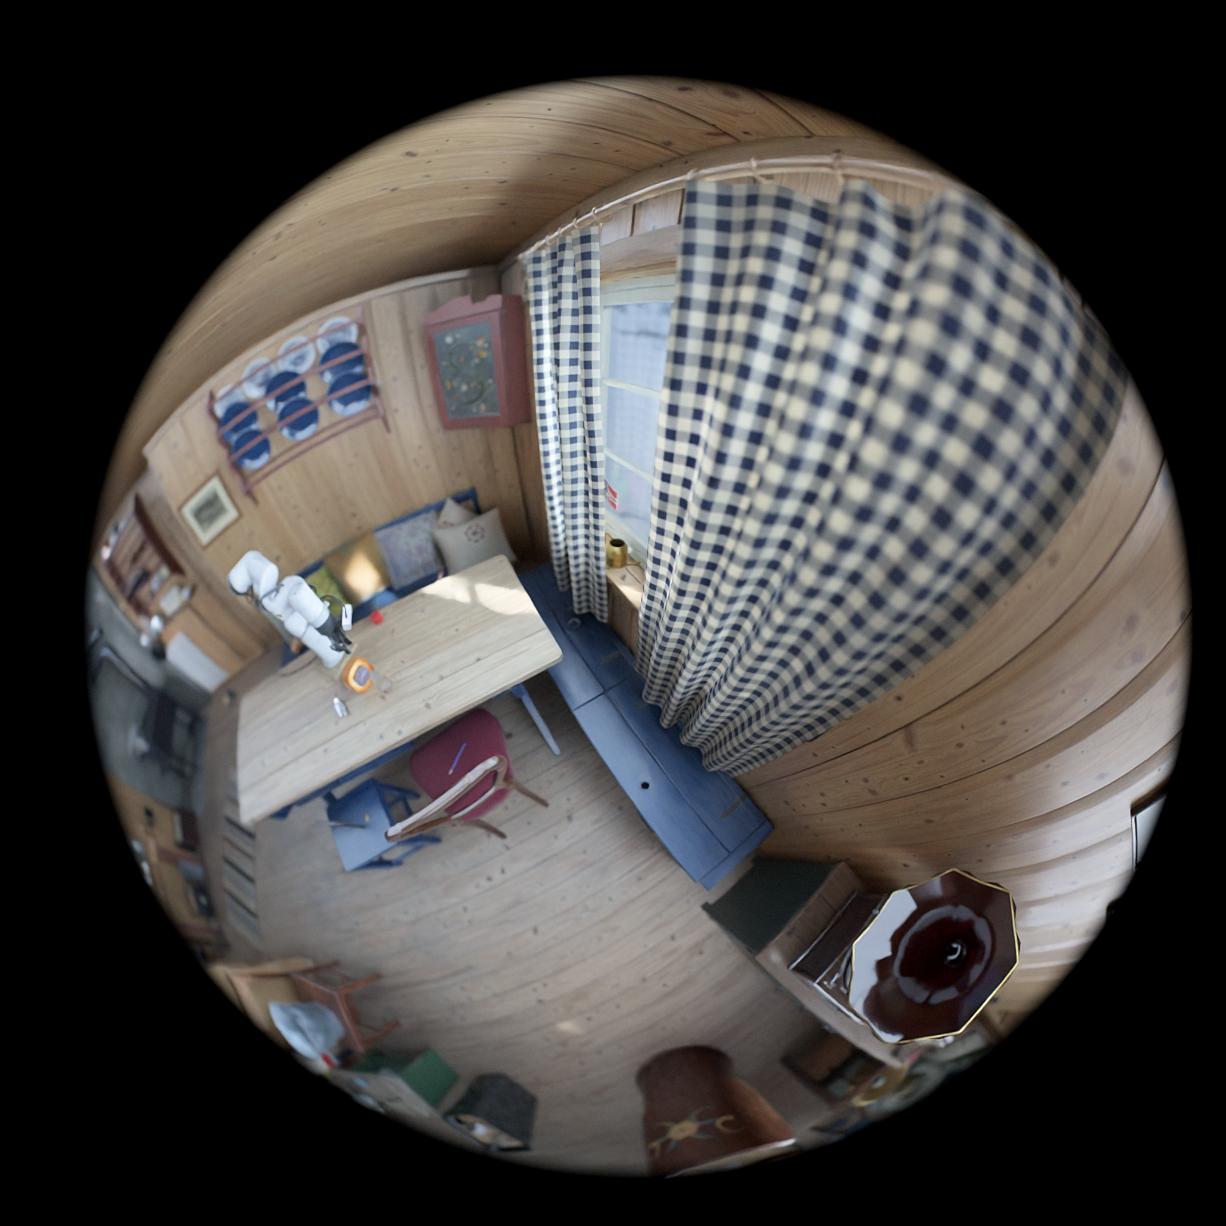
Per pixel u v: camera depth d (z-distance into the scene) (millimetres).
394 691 909
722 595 534
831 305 157
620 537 1202
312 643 783
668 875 1198
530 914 1003
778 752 700
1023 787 198
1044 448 80
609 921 1028
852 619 359
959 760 330
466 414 1178
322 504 1070
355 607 1466
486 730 1130
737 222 145
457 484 1622
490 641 1091
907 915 324
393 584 1561
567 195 234
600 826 1333
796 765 775
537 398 739
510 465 1764
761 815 1034
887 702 457
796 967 448
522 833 1260
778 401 324
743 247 173
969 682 298
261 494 722
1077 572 103
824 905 593
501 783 904
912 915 315
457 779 981
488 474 1713
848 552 308
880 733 490
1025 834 171
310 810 992
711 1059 414
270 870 583
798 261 160
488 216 264
